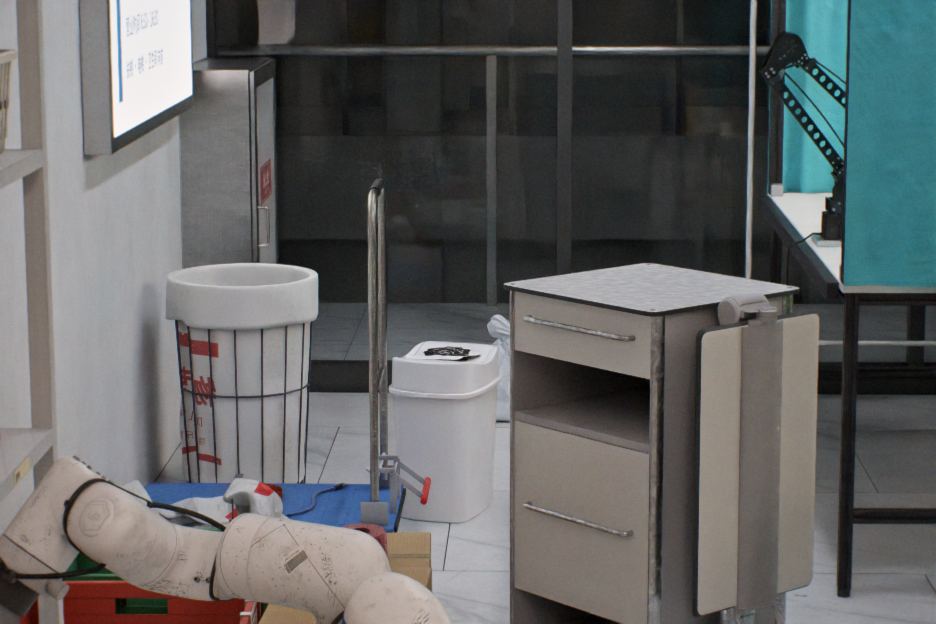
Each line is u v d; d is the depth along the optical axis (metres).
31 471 5.062
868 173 5.359
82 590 4.811
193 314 6.324
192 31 7.397
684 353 4.544
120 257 6.133
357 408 7.653
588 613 5.057
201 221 7.167
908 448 7.073
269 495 5.362
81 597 4.814
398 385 6.204
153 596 4.813
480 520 6.263
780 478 4.628
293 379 6.444
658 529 4.554
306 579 2.195
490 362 6.285
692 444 4.594
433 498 6.233
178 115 7.110
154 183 6.673
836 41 7.053
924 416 7.511
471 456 6.224
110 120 5.612
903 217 5.363
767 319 4.498
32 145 3.215
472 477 6.246
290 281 6.634
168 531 2.352
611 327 4.575
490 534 6.124
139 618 4.821
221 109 7.103
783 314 4.714
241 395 6.374
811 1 7.022
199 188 7.149
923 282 5.380
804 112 5.990
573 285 4.767
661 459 4.533
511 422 4.836
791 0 7.042
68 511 2.311
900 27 5.288
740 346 4.498
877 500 6.461
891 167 5.349
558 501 4.759
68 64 5.447
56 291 5.319
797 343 4.606
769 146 7.078
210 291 6.294
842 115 7.086
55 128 5.303
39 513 2.336
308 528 2.224
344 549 2.190
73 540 2.305
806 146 7.093
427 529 6.175
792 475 4.650
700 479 4.474
